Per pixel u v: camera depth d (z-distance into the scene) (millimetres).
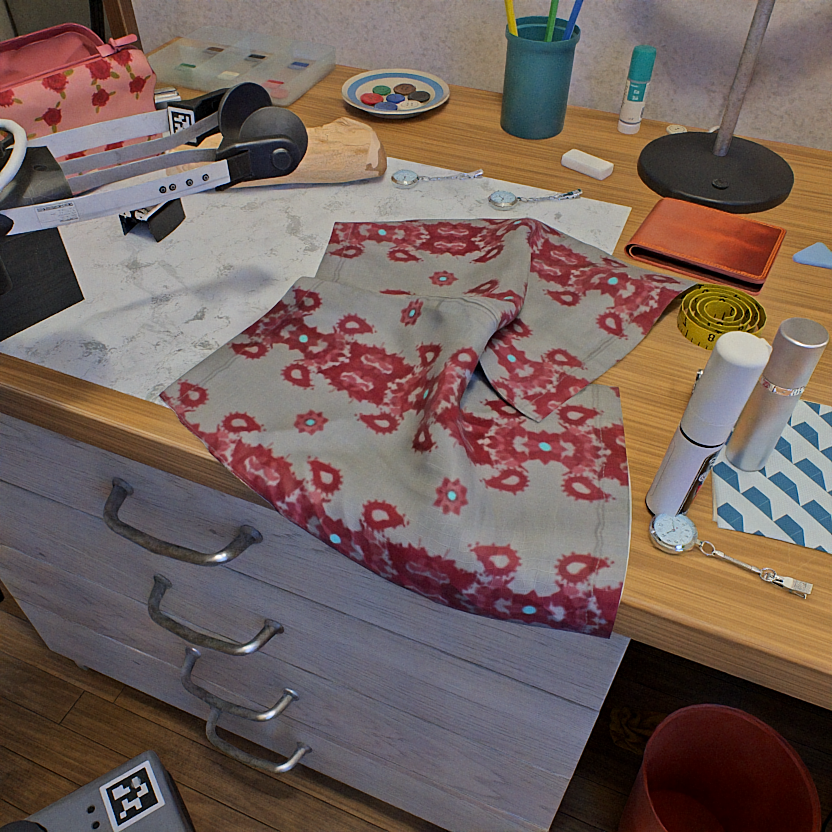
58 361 549
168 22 1033
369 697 752
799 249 665
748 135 842
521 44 745
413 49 925
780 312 601
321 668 748
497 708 655
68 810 884
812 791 838
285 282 621
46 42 711
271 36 987
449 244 660
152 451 512
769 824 916
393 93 879
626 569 427
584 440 498
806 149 801
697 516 458
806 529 450
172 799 899
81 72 649
